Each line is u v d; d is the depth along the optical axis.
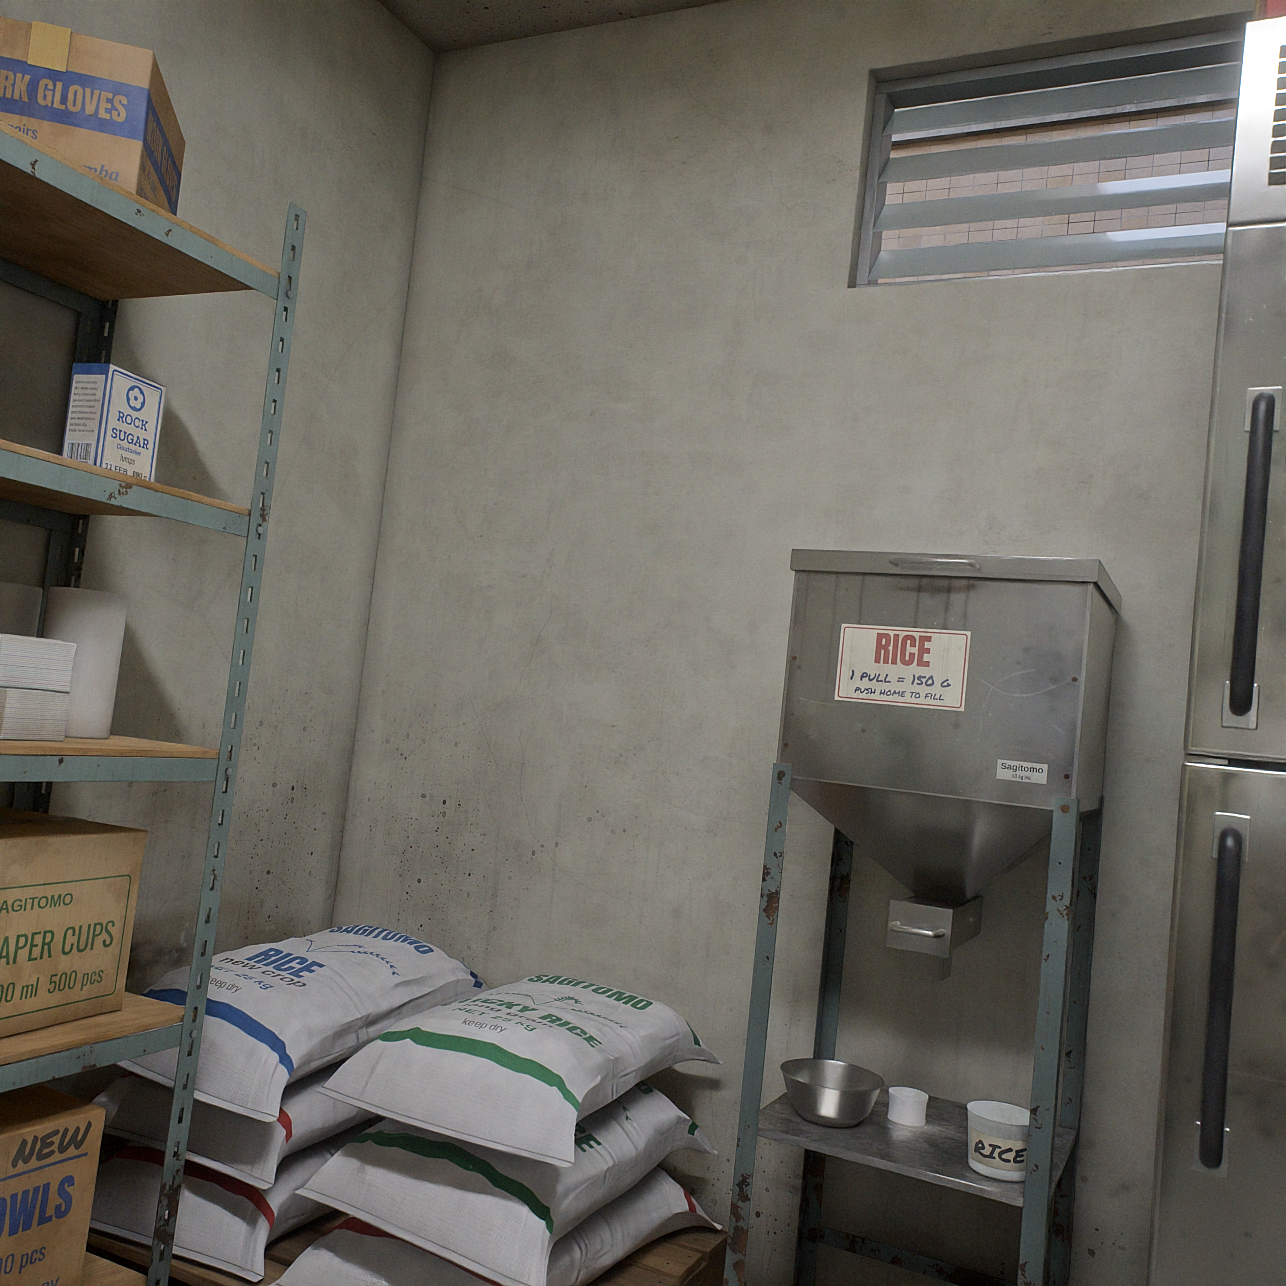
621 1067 1.990
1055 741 1.750
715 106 2.603
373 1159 1.882
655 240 2.633
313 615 2.695
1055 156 2.340
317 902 2.772
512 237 2.799
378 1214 1.836
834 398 2.416
